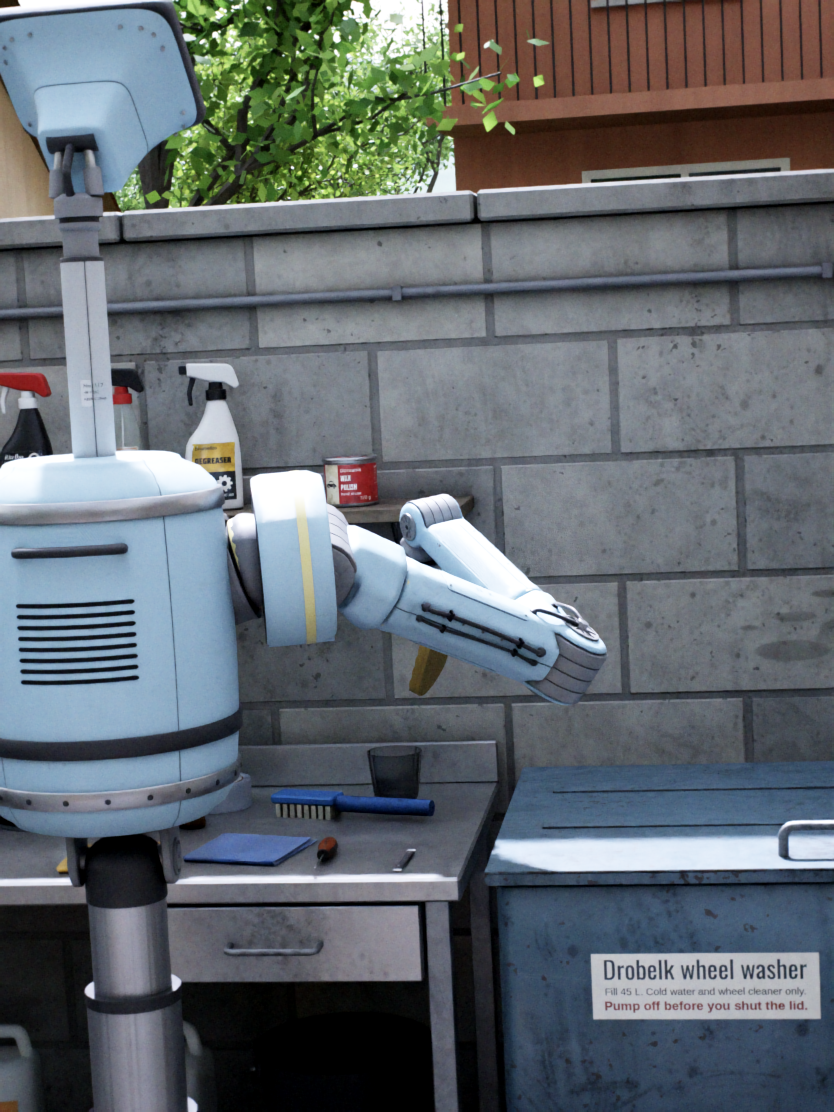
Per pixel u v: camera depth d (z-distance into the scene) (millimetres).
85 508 2323
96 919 2539
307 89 14207
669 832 2900
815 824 2731
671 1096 2755
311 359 3459
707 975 2729
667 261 3359
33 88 2486
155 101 2500
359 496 3333
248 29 13956
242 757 3511
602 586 3436
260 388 3477
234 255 3458
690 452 3392
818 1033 2717
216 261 3464
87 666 2336
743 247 3340
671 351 3374
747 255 3340
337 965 2917
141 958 2534
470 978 3543
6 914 3649
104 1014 2535
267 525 2444
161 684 2363
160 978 2553
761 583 3397
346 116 13817
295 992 3592
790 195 3295
